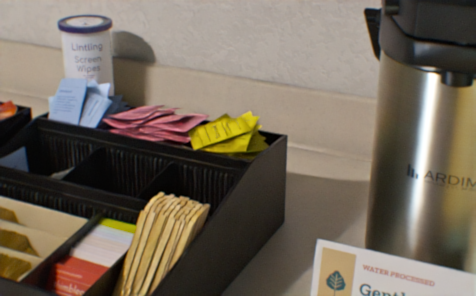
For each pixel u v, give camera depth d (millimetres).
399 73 661
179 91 1181
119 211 770
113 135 856
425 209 678
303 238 882
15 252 720
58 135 891
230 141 822
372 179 739
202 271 722
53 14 1254
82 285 697
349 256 658
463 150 642
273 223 880
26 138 886
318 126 1099
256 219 828
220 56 1146
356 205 958
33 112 1241
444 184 660
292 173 1041
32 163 904
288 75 1109
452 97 630
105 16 1152
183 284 689
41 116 904
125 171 867
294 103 1103
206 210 723
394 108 676
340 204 960
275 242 873
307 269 822
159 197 740
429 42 583
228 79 1136
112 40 1221
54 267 714
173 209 722
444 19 568
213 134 832
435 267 629
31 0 1263
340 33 1051
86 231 757
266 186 838
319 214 935
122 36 1210
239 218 783
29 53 1285
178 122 859
